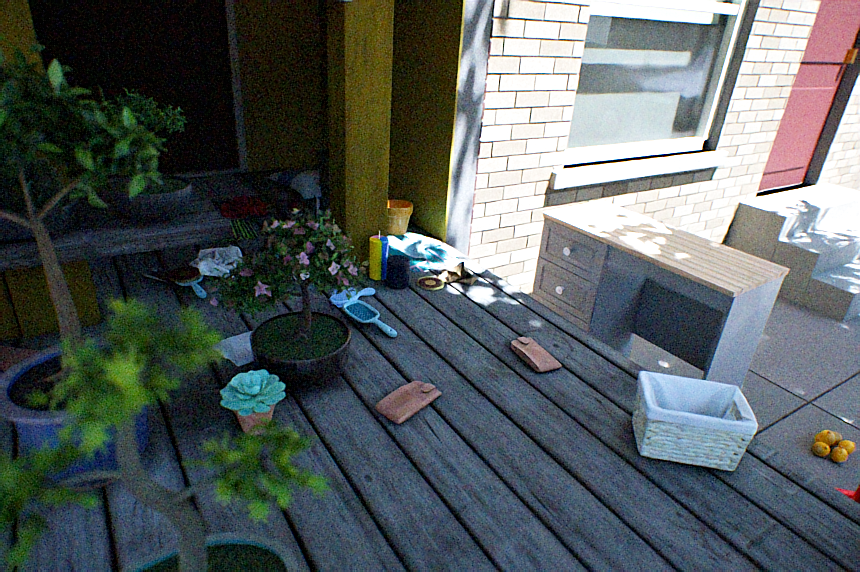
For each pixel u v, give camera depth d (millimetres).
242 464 754
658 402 1389
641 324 2833
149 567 895
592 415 1439
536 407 1453
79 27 2542
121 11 2600
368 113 1855
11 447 1209
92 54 2608
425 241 2380
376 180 1977
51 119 841
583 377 1589
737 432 1232
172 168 2988
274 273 1393
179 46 2784
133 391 558
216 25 2821
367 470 1218
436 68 2232
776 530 1147
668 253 2318
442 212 2401
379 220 2054
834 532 1153
